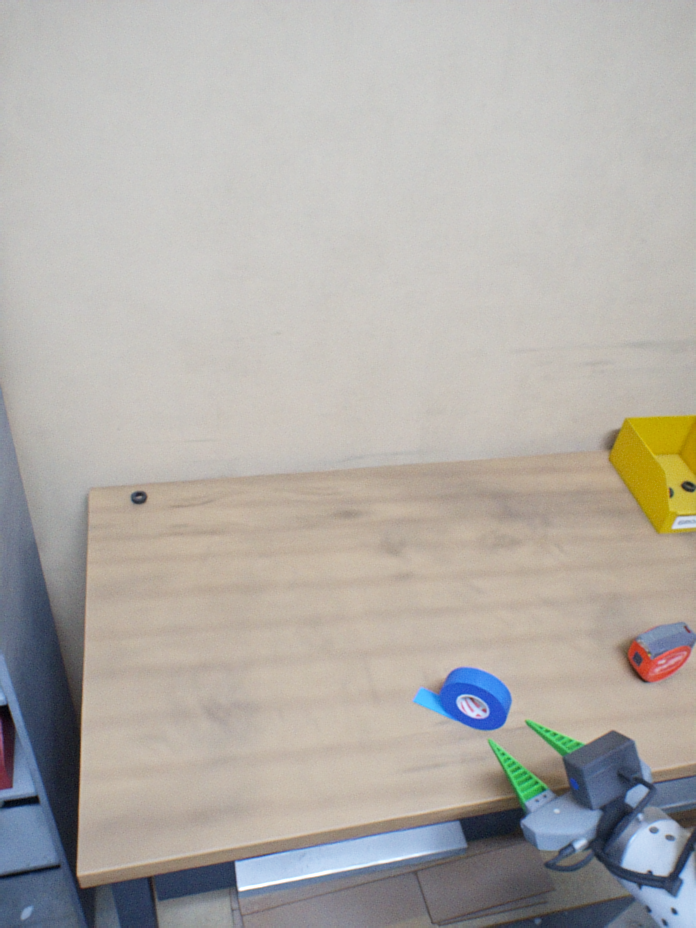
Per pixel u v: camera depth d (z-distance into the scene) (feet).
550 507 4.491
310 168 3.466
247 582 3.851
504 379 4.526
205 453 4.399
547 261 4.060
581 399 4.768
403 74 3.290
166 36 3.006
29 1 2.837
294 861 3.238
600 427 4.967
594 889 5.199
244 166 3.397
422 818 3.092
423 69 3.295
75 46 2.962
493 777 3.202
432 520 4.313
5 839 4.321
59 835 4.097
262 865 3.213
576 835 2.501
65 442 4.141
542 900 5.087
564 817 2.561
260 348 4.024
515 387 4.585
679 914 2.159
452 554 4.132
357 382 4.306
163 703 3.308
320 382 4.250
